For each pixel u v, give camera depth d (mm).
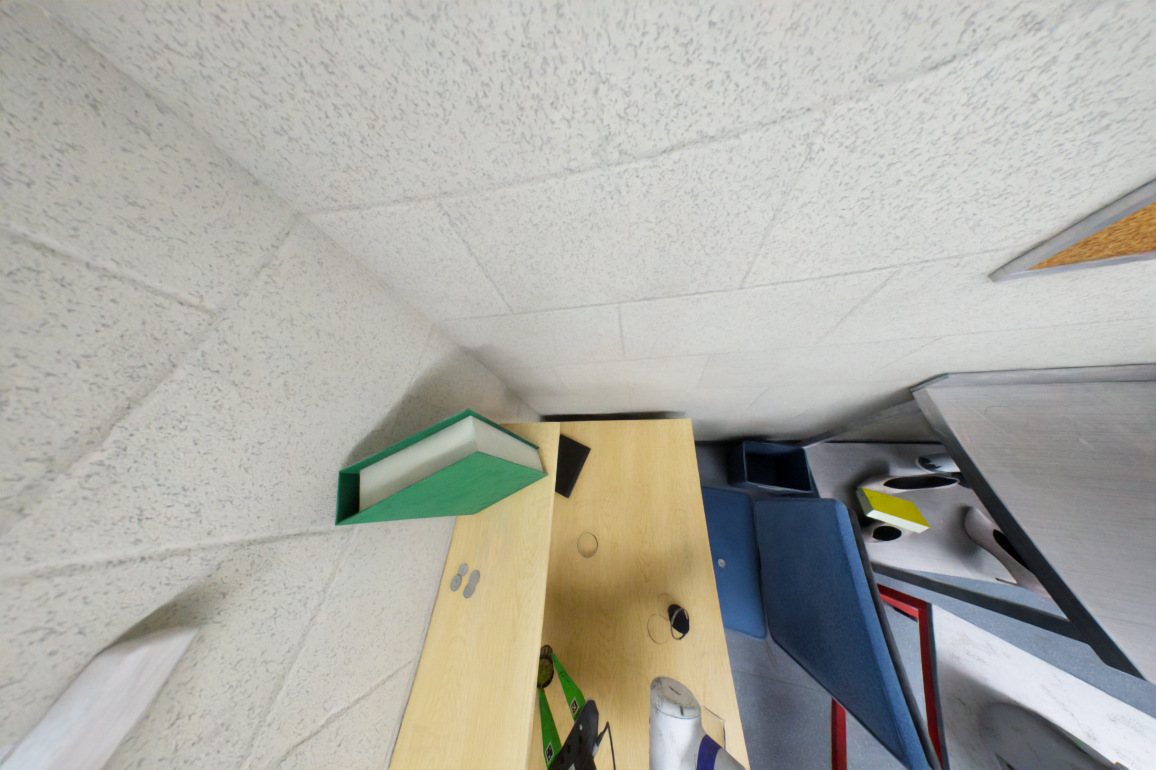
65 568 250
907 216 368
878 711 582
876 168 319
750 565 1008
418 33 242
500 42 241
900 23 240
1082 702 767
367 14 238
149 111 297
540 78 256
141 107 294
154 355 278
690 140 291
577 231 382
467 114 279
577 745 551
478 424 418
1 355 234
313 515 376
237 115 303
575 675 775
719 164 309
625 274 449
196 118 311
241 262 330
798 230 379
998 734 741
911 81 266
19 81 256
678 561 833
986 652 804
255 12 247
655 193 335
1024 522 650
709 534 1068
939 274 452
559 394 953
